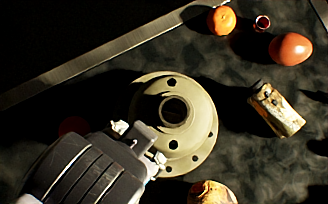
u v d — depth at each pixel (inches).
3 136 33.95
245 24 36.51
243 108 35.56
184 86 28.54
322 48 36.70
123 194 11.10
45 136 34.17
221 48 36.09
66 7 68.85
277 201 34.76
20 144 33.96
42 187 10.86
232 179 34.74
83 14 68.89
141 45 35.66
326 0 37.42
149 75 33.58
